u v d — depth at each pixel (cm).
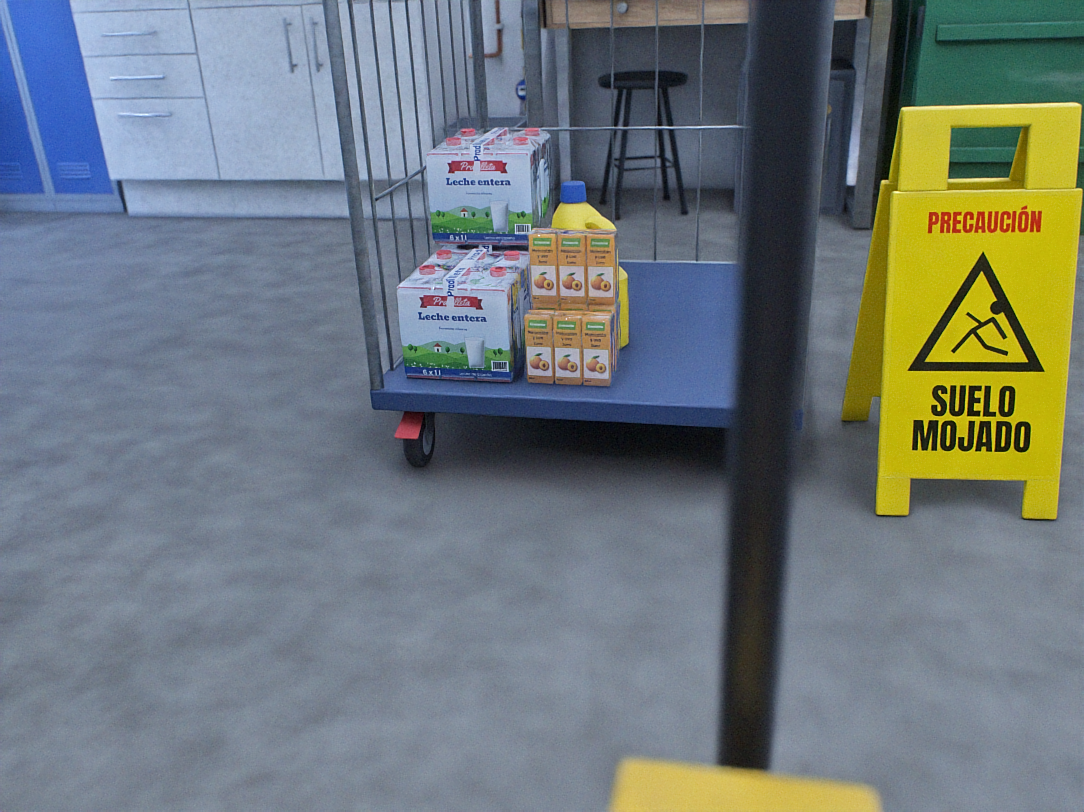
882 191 154.3
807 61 38.4
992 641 126.3
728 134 361.2
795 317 43.0
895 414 151.5
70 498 171.5
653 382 164.6
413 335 166.7
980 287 147.0
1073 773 105.9
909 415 151.3
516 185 173.4
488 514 160.5
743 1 290.2
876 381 178.9
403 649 129.9
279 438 189.8
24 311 269.5
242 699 122.3
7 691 125.6
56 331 253.1
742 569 48.7
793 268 41.9
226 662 129.0
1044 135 142.5
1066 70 275.4
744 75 315.1
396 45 316.9
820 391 198.9
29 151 373.4
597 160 375.2
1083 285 251.4
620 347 177.9
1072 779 105.2
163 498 170.1
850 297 250.6
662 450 178.3
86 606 141.8
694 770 50.7
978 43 277.0
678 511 158.8
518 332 169.8
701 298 203.1
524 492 166.5
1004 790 104.2
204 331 248.2
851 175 352.0
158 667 128.7
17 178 379.4
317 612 138.1
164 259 312.3
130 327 253.4
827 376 205.6
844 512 156.3
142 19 330.9
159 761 113.3
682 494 163.7
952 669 121.8
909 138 145.0
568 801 105.4
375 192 346.6
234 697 122.7
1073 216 143.8
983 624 129.4
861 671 122.1
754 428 45.2
